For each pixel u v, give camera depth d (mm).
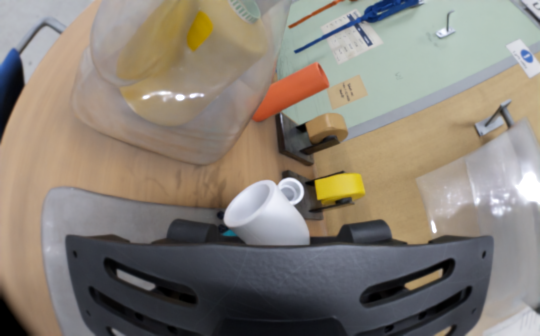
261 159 393
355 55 729
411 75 576
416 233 399
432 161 451
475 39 464
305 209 421
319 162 645
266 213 105
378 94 621
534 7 283
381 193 499
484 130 377
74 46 122
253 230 103
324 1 998
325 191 391
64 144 101
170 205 192
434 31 572
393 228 440
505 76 369
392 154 525
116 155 155
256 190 140
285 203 120
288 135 492
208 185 256
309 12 1024
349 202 387
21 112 55
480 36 453
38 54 341
